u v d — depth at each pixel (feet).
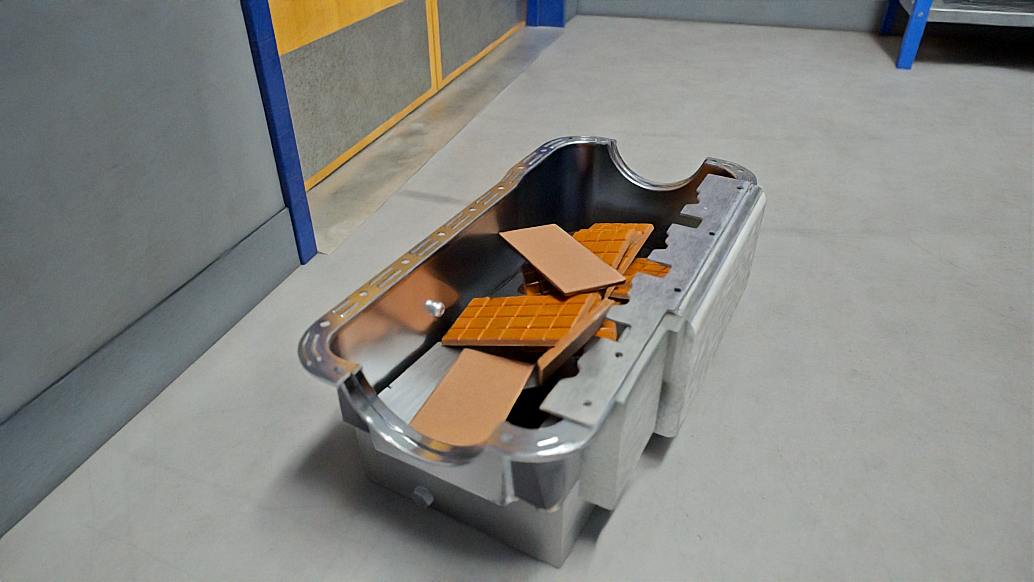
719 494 2.199
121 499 2.188
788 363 2.743
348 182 4.154
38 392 2.126
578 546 2.039
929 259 3.411
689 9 7.718
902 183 4.154
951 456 2.331
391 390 2.172
